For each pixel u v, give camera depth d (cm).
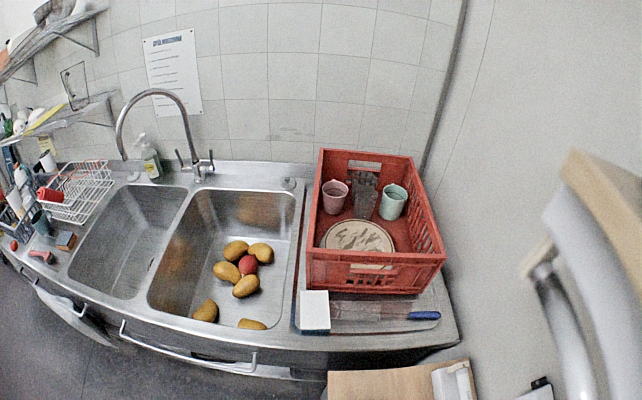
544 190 34.4
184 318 48.9
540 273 15.2
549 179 33.2
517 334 35.6
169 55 59.5
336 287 58.9
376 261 51.2
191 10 51.3
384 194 74.4
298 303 57.3
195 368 105.3
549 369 24.5
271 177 91.7
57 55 44.8
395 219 78.2
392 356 56.8
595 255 8.8
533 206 37.3
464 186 63.7
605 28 14.1
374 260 51.0
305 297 55.2
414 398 41.4
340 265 52.4
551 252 14.8
